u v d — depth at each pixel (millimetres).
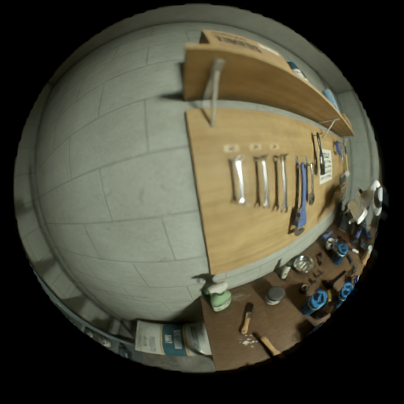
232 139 326
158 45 218
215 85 197
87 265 364
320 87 326
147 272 399
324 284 177
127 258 377
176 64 266
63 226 309
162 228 369
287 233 428
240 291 442
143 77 264
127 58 216
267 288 397
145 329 360
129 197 339
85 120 258
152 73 265
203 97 287
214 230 370
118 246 364
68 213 308
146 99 288
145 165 329
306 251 509
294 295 261
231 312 320
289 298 262
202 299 436
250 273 472
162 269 402
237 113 312
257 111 317
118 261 376
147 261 388
